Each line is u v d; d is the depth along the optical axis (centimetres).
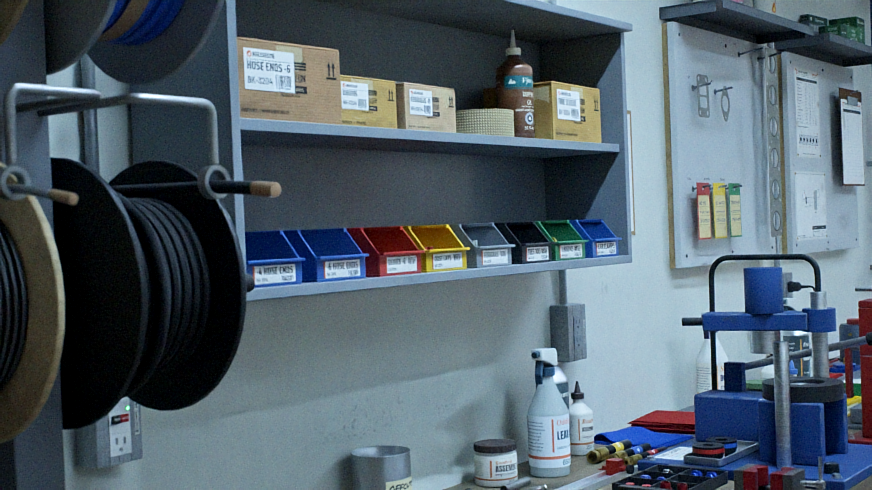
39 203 123.6
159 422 165.9
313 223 189.5
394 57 207.0
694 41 302.5
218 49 150.7
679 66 295.0
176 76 155.7
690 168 299.0
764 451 220.7
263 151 180.9
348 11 197.4
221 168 122.9
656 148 292.4
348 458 197.9
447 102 195.6
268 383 183.2
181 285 129.9
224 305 132.0
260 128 155.5
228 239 131.2
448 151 212.6
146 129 159.8
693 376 307.0
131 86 161.4
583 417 242.5
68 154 154.7
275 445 184.2
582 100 226.6
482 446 217.1
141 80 139.2
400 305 209.9
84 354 125.2
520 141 206.2
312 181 189.5
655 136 292.1
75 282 125.7
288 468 186.4
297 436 188.2
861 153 399.3
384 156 204.3
